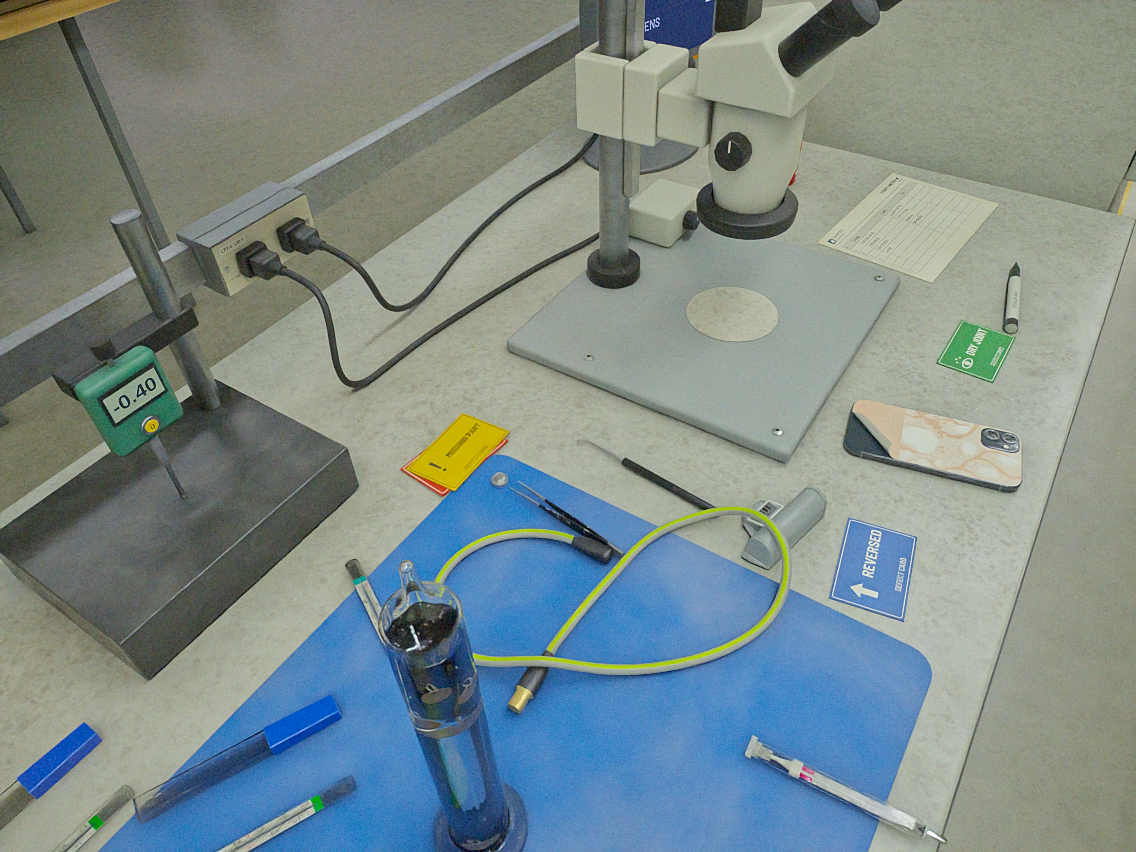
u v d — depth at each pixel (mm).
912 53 1094
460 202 1078
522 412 785
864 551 655
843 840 500
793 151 705
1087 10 962
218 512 636
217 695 584
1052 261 939
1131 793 1381
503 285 927
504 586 641
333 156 877
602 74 737
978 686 571
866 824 507
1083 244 962
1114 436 1973
